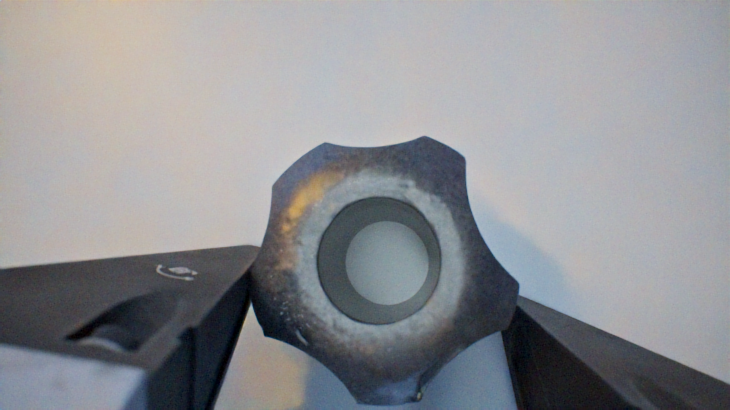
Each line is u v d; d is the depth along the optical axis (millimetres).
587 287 118
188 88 135
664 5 124
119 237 132
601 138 122
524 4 128
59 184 135
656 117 121
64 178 135
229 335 87
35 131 138
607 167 121
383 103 129
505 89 126
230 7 137
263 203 129
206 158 132
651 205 119
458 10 130
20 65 141
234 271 85
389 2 132
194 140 133
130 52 138
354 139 128
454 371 118
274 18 135
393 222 125
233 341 90
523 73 126
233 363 124
